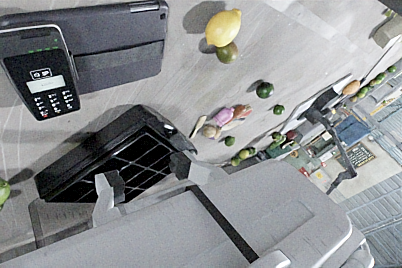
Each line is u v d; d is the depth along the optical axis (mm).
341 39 805
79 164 472
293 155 9651
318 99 1253
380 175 7968
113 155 477
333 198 9063
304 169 9675
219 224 120
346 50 928
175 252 111
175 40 402
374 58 1299
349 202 8831
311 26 618
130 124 474
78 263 100
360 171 8350
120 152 522
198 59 477
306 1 516
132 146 562
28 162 453
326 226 139
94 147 480
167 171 784
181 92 541
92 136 489
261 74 692
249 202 146
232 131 987
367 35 921
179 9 356
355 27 788
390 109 7549
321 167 9228
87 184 562
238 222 132
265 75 712
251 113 930
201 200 137
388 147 7704
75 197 560
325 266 133
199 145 907
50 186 479
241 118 905
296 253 121
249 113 851
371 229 8438
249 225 132
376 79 1819
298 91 1031
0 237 643
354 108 7916
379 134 7813
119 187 155
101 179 154
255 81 709
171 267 105
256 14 461
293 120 1393
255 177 167
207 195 145
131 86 436
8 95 320
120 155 511
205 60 492
